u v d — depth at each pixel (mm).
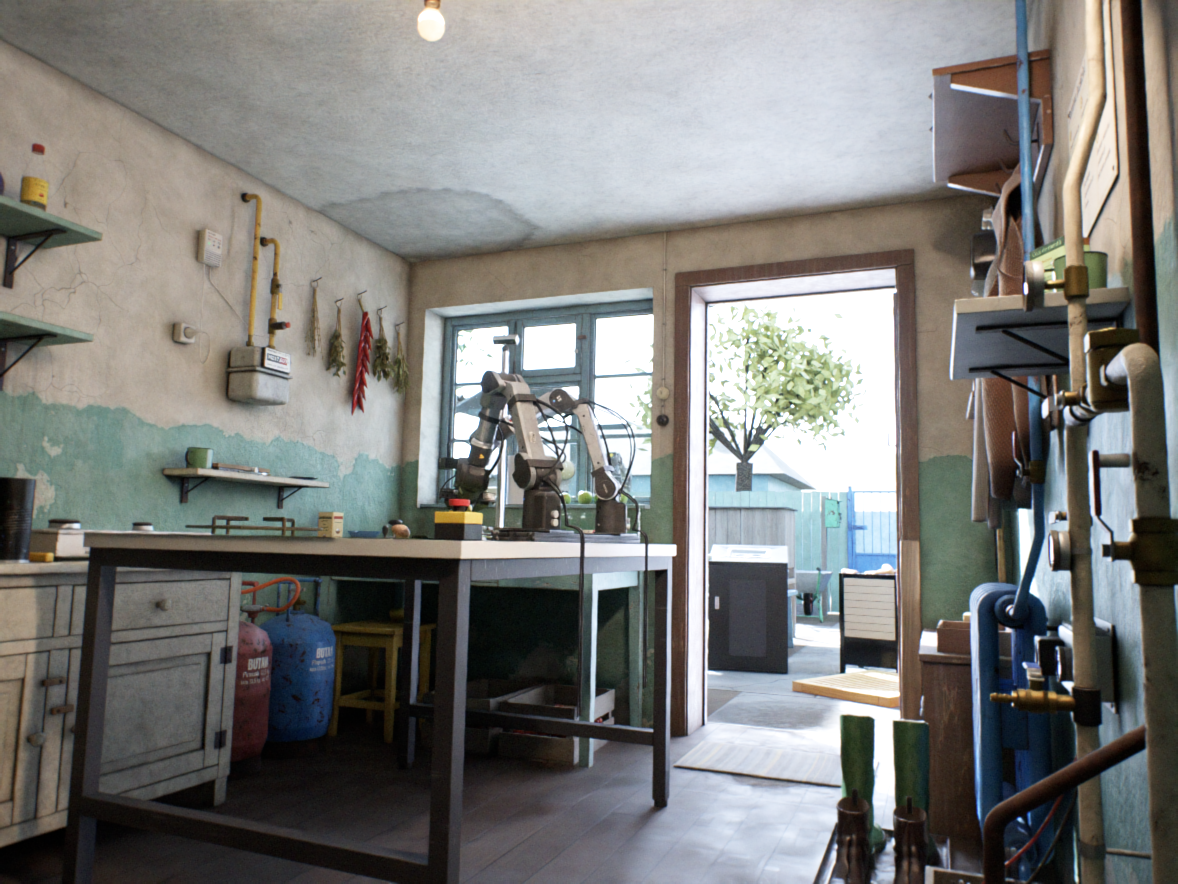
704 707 3820
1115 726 1349
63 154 2643
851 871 1932
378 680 4064
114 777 2223
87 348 2703
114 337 2793
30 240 2503
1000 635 2457
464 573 1585
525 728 2818
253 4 2282
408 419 4292
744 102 2731
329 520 3598
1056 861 2120
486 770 2991
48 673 2065
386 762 3069
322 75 2625
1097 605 1480
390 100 2766
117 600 2242
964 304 1243
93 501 2713
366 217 3781
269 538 1738
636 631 3604
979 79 1944
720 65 2523
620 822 2465
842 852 1973
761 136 2955
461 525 1640
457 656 1556
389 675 3394
